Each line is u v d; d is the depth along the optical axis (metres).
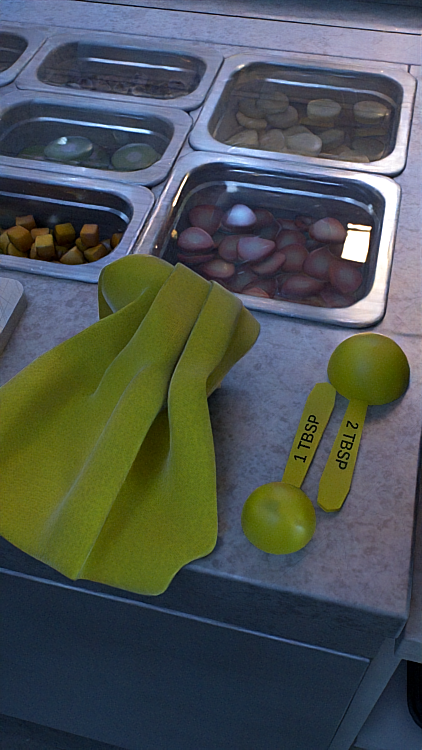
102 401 0.401
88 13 0.736
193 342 0.383
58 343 0.450
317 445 0.397
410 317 0.460
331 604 0.345
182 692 0.598
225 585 0.359
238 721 0.626
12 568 0.469
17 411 0.391
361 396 0.413
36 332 0.456
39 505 0.376
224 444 0.401
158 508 0.369
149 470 0.381
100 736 0.835
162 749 0.803
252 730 0.638
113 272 0.406
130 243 0.505
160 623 0.479
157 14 0.733
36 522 0.369
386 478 0.386
